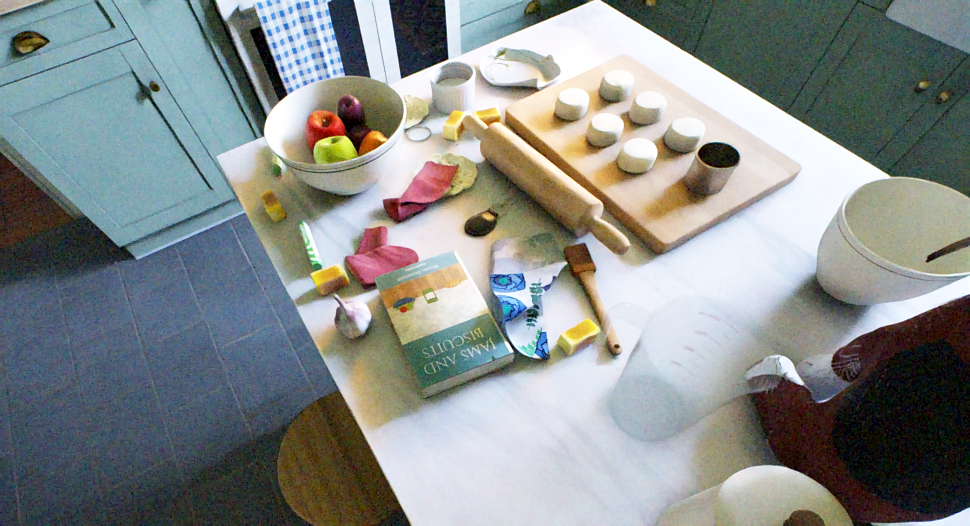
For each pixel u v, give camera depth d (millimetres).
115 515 1462
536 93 752
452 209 677
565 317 575
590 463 489
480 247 639
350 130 699
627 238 626
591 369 539
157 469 1523
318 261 630
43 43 1266
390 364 564
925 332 339
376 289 620
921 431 344
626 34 848
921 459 347
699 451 485
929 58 1264
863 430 369
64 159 1521
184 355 1726
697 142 649
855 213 539
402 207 658
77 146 1511
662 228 600
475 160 722
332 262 648
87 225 2103
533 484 483
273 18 1426
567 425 510
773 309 557
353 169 614
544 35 868
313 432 830
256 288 1850
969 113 1254
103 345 1778
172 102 1543
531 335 566
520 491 481
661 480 475
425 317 551
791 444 426
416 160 733
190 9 1384
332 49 1579
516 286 581
